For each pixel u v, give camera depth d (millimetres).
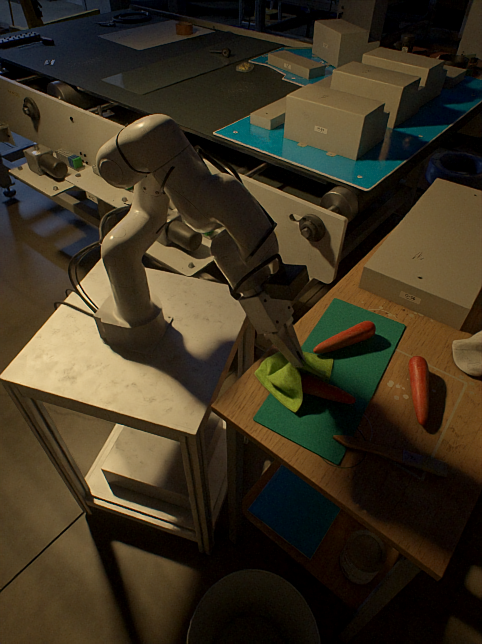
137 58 2354
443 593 1354
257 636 1271
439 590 1360
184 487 1326
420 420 846
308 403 890
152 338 1020
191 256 1555
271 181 1701
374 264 1101
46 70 2201
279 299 751
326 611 1319
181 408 914
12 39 2515
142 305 969
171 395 936
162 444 1425
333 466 799
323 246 1377
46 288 2323
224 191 674
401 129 1706
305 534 1263
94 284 1185
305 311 2218
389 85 1632
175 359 1005
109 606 1323
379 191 1498
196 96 1965
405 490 769
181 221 1673
